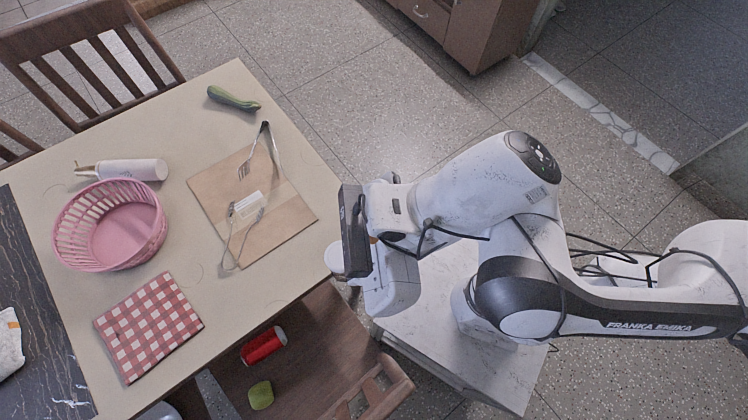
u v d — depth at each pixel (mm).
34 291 741
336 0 2291
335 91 1966
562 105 1953
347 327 1019
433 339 881
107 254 775
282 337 951
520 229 350
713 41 2192
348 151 1799
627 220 1664
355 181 1726
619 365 1396
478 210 340
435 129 1868
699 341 1440
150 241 718
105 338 697
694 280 328
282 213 824
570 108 1945
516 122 1897
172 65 1157
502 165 314
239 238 796
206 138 914
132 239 790
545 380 1369
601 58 2112
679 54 2139
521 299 309
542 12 1823
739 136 1443
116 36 2116
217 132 922
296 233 803
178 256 780
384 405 551
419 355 1260
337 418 728
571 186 1736
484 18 1672
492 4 1593
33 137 1800
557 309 304
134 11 1003
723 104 1977
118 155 887
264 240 795
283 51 2089
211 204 830
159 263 772
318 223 819
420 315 905
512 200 324
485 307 340
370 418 544
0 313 714
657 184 1750
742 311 311
